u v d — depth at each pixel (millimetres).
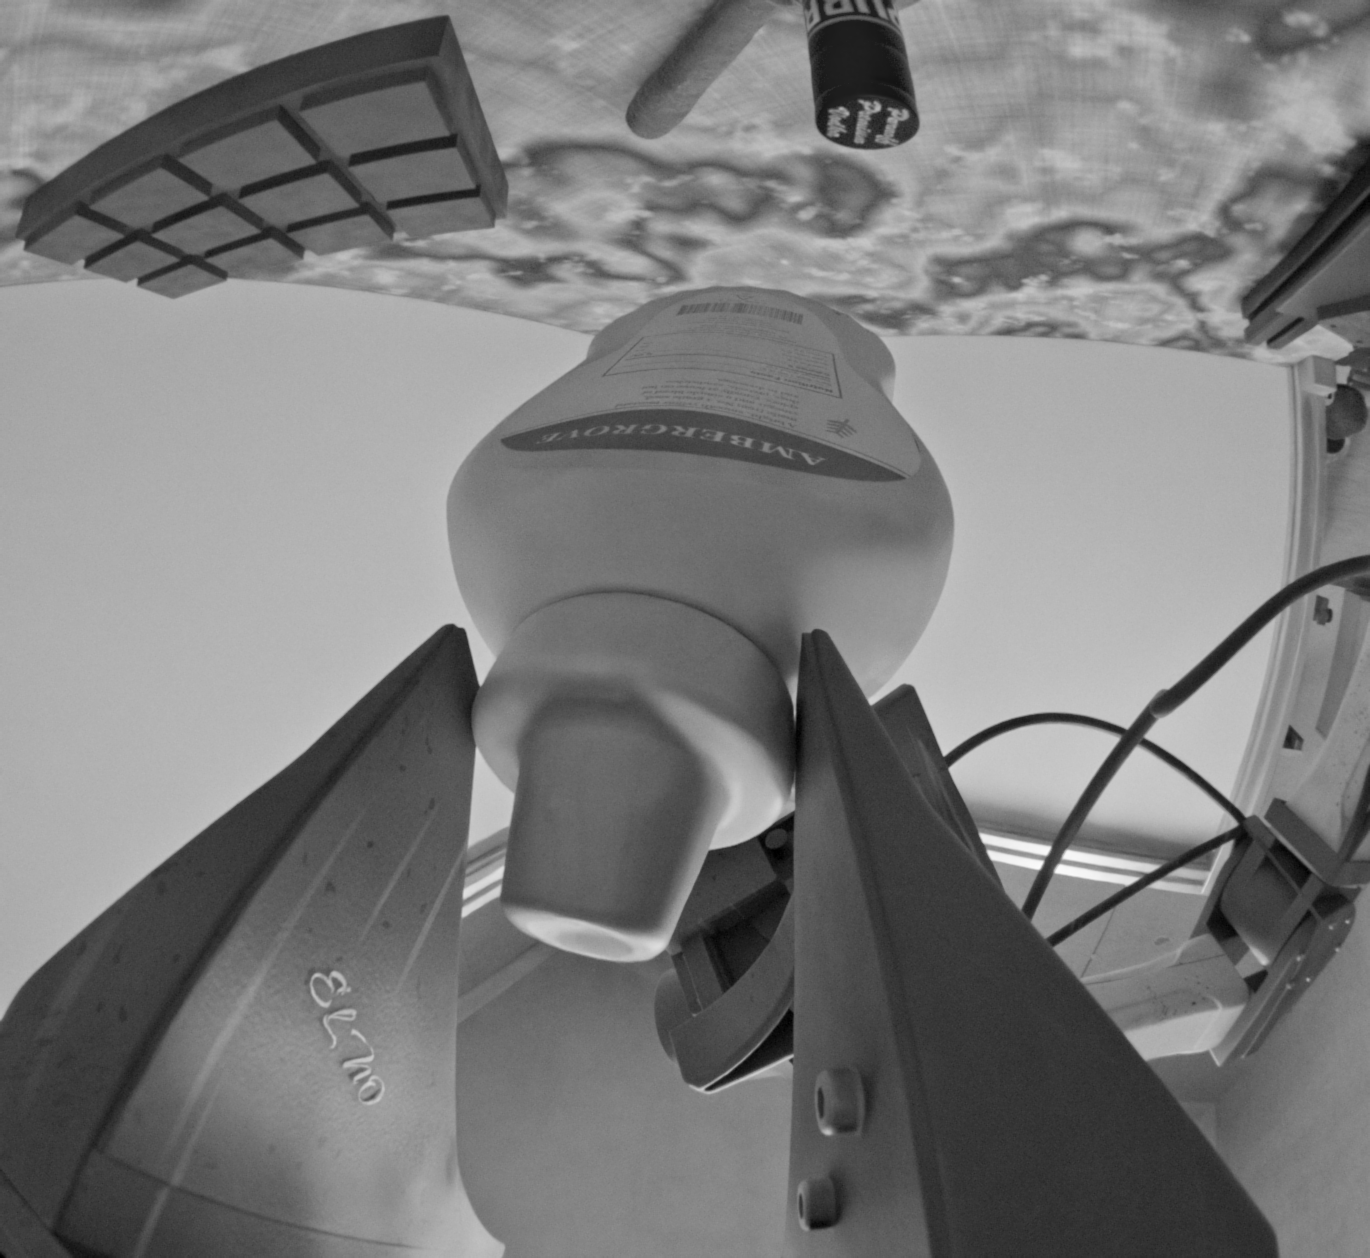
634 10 140
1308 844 160
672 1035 136
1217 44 68
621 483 67
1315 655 841
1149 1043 187
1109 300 396
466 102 177
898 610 79
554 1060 1778
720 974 172
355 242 272
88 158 102
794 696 73
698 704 56
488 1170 1235
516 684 59
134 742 315
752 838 205
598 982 2232
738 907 187
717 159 274
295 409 411
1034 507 618
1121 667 585
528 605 70
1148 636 559
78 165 101
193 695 363
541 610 67
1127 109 141
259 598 412
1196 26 66
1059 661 632
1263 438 424
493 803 673
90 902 259
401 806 54
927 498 85
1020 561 641
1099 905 239
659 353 119
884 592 75
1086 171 210
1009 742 685
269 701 427
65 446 239
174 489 330
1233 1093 885
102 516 279
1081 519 587
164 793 337
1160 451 511
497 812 679
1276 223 163
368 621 511
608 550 66
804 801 60
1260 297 248
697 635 61
